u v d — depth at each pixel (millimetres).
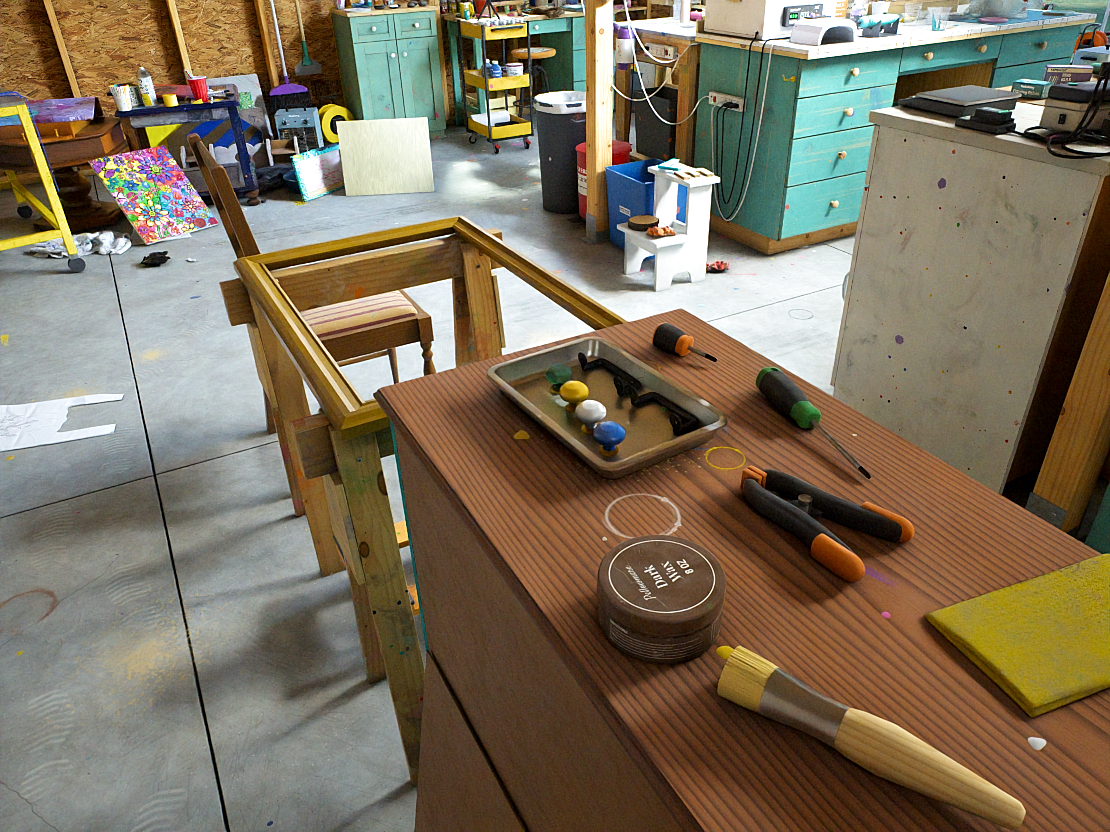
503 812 1000
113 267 3855
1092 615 647
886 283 2219
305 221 4366
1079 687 587
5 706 1681
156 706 1670
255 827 1440
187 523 2181
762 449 869
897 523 726
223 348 3079
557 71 6199
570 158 4183
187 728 1622
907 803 522
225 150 5164
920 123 1988
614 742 620
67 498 2294
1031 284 1854
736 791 533
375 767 1535
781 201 3555
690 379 1003
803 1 3405
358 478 1246
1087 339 1765
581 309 1485
